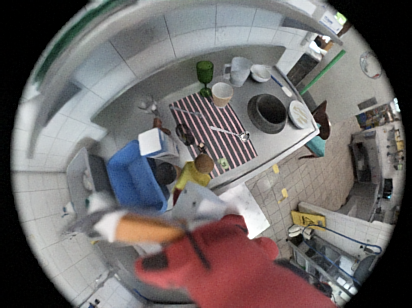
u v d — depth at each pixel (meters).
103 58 0.173
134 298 0.370
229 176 0.528
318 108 0.665
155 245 0.502
